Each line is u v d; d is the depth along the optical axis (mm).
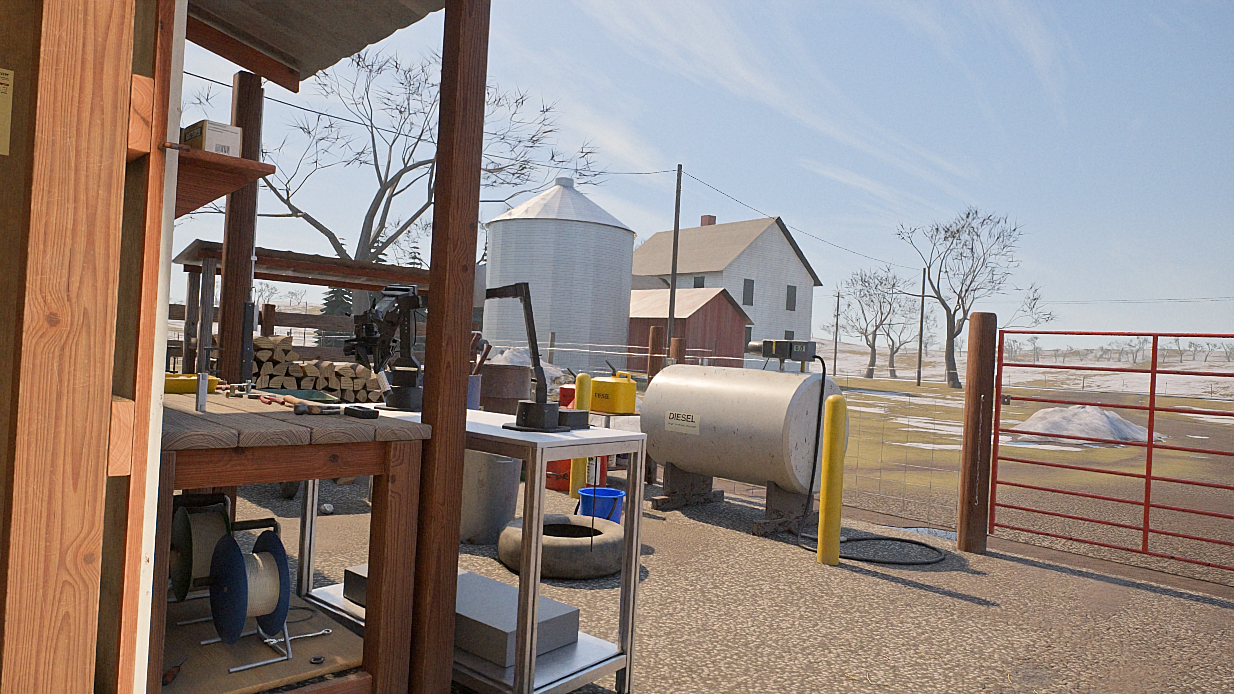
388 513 1975
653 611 3202
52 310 1371
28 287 1346
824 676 2633
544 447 2052
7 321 1995
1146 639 3190
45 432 1370
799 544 4475
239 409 2185
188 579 2194
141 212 1604
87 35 1394
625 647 2369
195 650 2030
